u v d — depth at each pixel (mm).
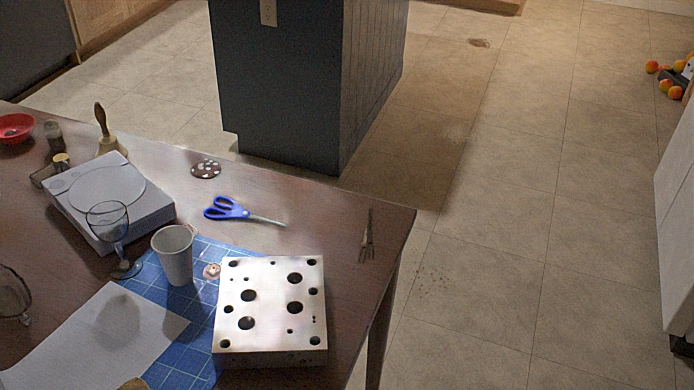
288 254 1283
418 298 2165
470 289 2206
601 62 3675
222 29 2436
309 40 2319
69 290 1188
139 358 1067
